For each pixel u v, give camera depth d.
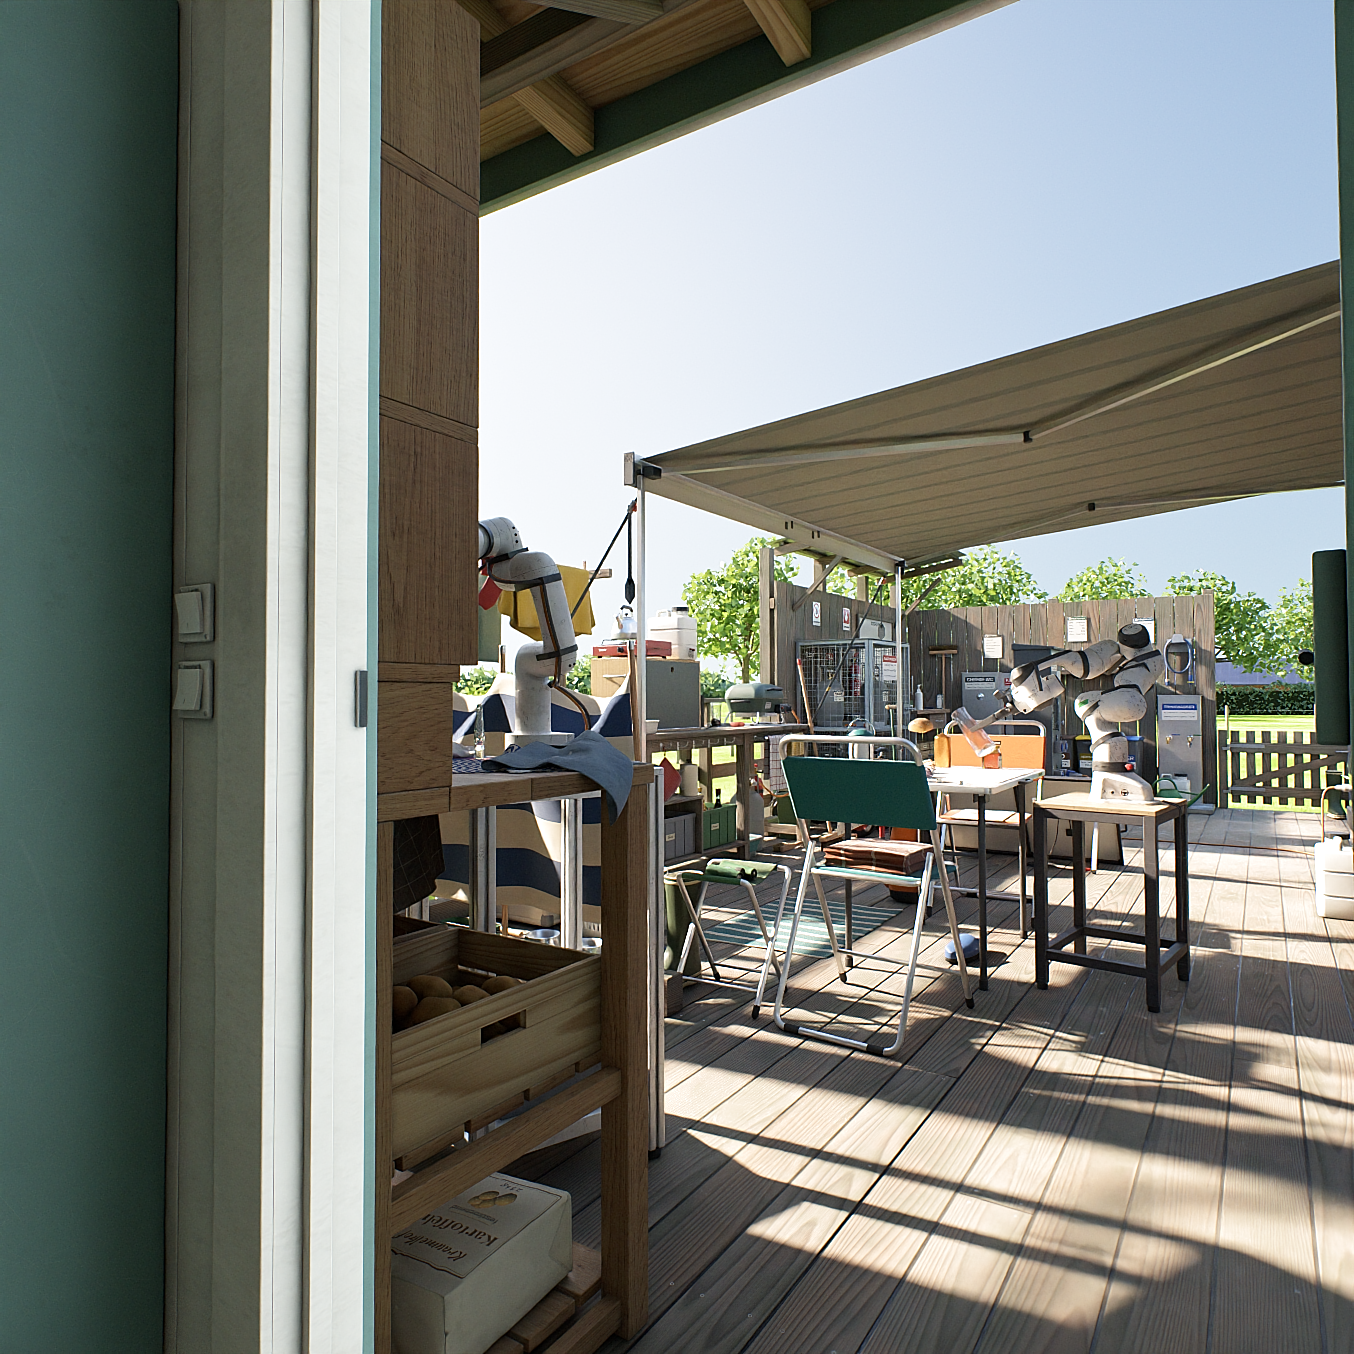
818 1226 1.713
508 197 2.460
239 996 0.868
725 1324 1.446
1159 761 8.233
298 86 0.896
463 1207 1.408
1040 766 4.188
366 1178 0.941
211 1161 0.914
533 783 1.243
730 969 3.326
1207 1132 2.076
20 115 0.860
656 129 2.174
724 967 3.350
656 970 1.984
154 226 0.963
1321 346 2.780
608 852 1.449
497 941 1.585
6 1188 0.836
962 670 9.369
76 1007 0.888
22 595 0.855
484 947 1.602
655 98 2.178
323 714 0.894
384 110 1.049
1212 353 2.763
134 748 0.937
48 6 0.882
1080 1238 1.672
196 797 0.943
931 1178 1.881
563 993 1.380
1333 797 7.374
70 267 0.894
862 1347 1.398
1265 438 3.725
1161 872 5.121
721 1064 2.468
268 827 0.855
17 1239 0.843
